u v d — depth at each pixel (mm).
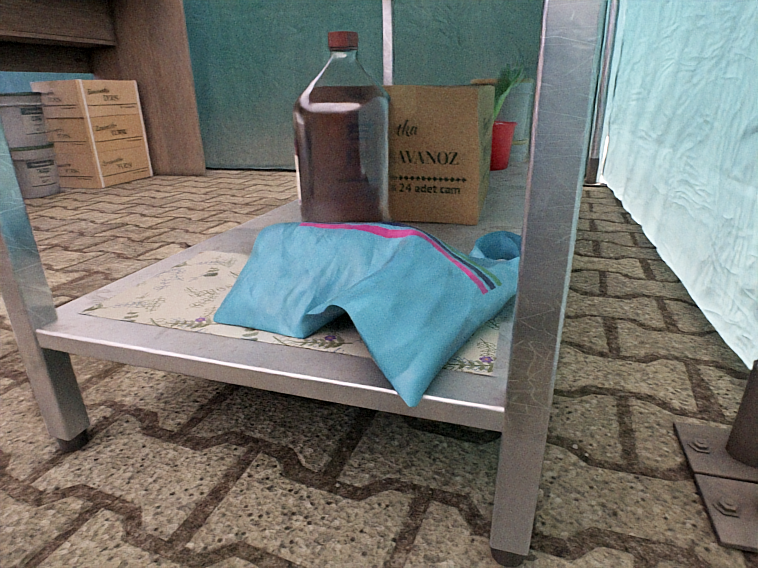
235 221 1729
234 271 700
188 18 2662
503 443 396
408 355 400
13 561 455
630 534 480
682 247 1028
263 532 488
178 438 630
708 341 846
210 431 640
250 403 698
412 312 420
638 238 1453
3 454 602
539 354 357
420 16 2299
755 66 757
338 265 530
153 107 2667
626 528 485
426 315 423
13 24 2055
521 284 342
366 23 2376
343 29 2429
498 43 2244
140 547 474
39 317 537
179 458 592
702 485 524
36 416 672
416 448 605
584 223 1622
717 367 769
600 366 776
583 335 876
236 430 643
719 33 951
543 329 349
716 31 962
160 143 2739
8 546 471
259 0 2501
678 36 1260
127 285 658
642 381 733
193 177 2697
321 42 2487
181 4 2408
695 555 455
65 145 2384
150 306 587
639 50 1686
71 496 534
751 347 687
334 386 431
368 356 467
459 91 860
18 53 2289
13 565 451
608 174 2080
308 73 2558
